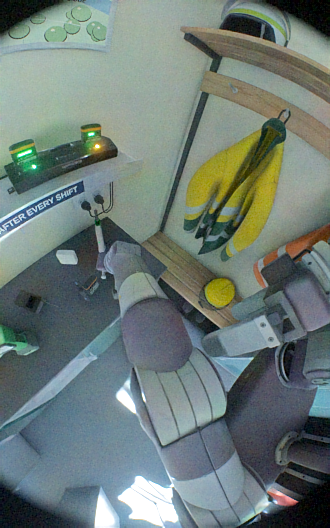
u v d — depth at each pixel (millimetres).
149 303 164
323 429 147
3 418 222
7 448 361
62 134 319
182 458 77
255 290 1085
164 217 1231
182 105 548
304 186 521
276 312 104
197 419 95
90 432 761
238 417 209
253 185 530
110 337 803
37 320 428
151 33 206
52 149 283
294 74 219
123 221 895
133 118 448
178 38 252
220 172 557
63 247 596
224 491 51
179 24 201
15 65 107
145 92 388
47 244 541
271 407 222
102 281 561
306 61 126
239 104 452
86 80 244
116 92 327
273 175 452
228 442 90
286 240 726
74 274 548
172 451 83
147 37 214
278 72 267
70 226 588
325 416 563
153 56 282
